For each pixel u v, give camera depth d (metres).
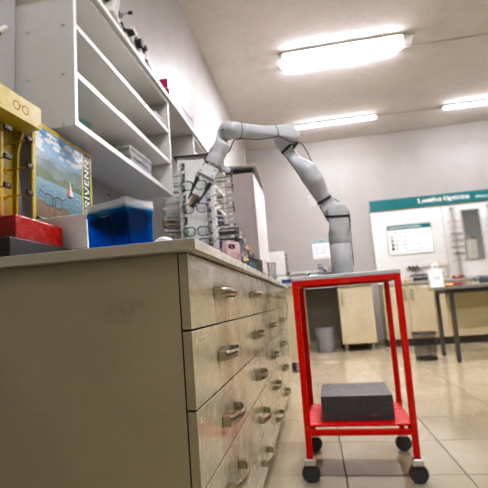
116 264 0.892
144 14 2.752
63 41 1.379
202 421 0.855
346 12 3.927
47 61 1.383
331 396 1.879
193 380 0.834
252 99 5.532
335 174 7.060
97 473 0.851
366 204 6.908
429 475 1.781
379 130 6.842
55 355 0.897
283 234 7.123
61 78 1.365
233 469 1.089
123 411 0.854
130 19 2.496
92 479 0.852
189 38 3.944
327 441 2.320
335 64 4.812
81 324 0.893
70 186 1.391
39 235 1.041
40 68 1.385
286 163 7.244
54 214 1.287
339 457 2.071
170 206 2.794
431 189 6.732
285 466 2.009
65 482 0.862
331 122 6.356
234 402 1.177
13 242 0.922
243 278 1.538
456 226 6.421
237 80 5.033
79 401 0.875
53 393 0.888
